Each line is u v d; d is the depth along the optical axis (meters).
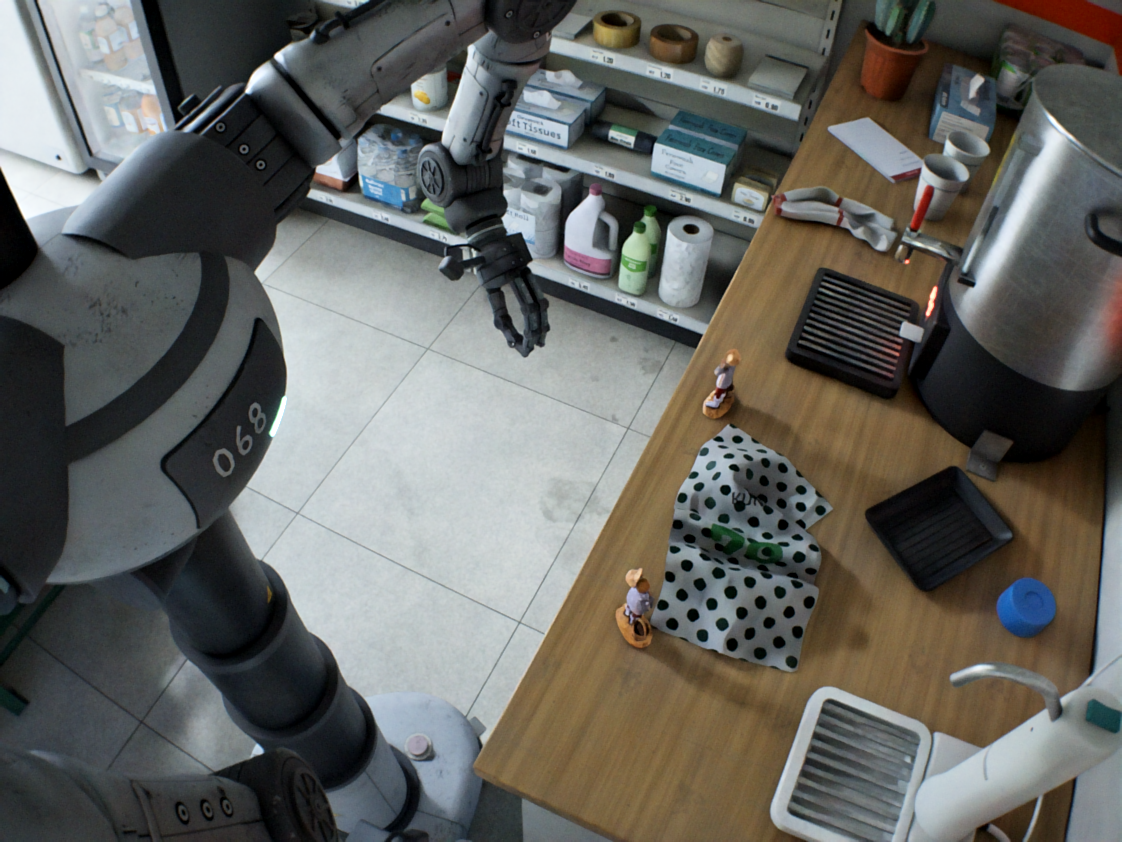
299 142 0.520
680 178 1.988
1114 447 0.980
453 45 0.551
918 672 0.804
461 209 0.729
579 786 0.729
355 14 0.510
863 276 1.186
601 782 0.732
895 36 1.458
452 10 0.526
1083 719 0.487
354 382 2.169
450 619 1.762
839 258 1.209
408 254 2.495
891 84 1.498
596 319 2.346
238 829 0.272
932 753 0.726
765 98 1.709
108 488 0.375
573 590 0.856
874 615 0.845
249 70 2.405
